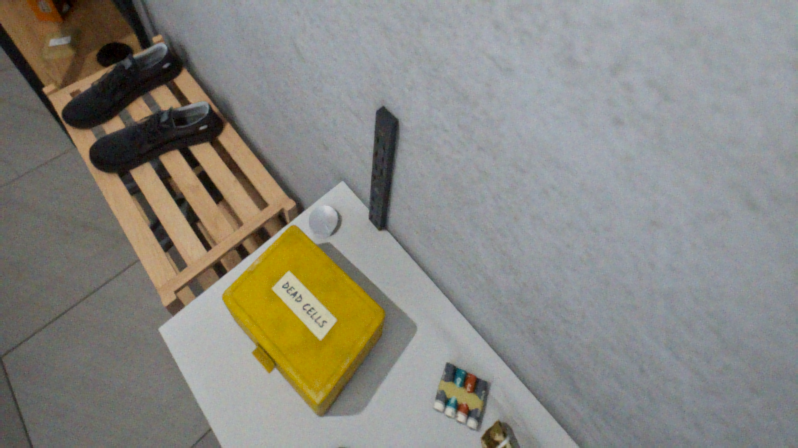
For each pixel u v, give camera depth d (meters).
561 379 0.547
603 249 0.387
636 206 0.339
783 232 0.266
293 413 0.584
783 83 0.231
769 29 0.225
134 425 1.080
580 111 0.337
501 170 0.443
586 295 0.434
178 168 1.118
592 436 0.555
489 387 0.624
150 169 1.109
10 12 1.634
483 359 0.645
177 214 1.045
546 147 0.381
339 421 0.584
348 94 0.623
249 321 0.567
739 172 0.269
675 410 0.415
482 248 0.543
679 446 0.435
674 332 0.370
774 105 0.239
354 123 0.653
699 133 0.277
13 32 1.577
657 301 0.368
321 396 0.525
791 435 0.330
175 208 1.054
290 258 0.620
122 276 1.283
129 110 1.209
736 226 0.287
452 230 0.579
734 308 0.316
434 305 0.684
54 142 1.522
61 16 1.621
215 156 1.149
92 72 1.504
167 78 1.270
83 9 1.681
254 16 0.755
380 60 0.518
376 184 0.663
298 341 0.558
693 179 0.294
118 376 1.137
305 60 0.680
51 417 1.074
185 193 1.079
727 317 0.324
